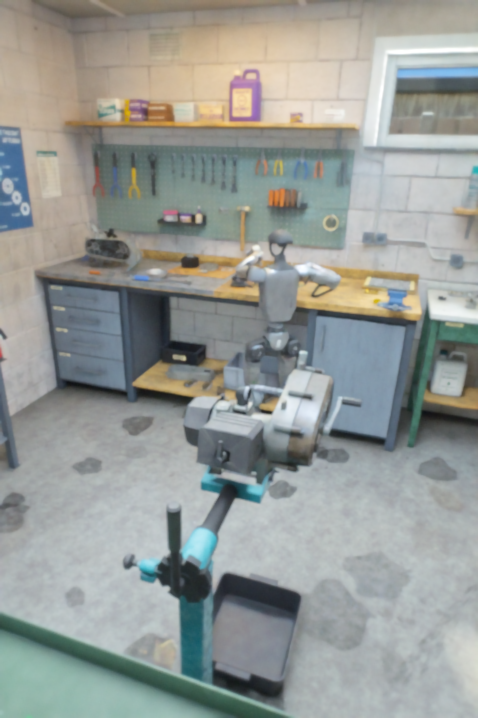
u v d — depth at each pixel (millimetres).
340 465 2805
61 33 3151
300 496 2538
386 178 2975
